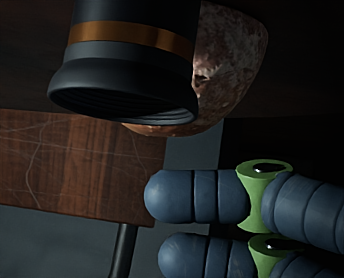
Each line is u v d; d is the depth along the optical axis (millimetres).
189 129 420
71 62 274
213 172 259
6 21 471
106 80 264
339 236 234
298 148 4414
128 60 267
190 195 257
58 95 291
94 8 274
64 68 274
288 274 247
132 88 262
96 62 268
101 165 1086
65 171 1095
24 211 3061
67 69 272
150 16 270
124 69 264
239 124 3291
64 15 448
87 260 2978
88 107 300
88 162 1090
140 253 2941
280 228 249
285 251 254
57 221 3027
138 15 269
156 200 259
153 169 1070
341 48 430
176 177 259
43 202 1096
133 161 1077
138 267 2934
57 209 1093
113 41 268
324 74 473
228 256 256
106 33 270
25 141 1105
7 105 663
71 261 2989
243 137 4368
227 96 409
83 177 1089
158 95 264
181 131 421
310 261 247
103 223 2989
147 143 1074
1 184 1104
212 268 255
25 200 1099
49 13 448
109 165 1084
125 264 1087
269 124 4040
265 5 392
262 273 253
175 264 258
